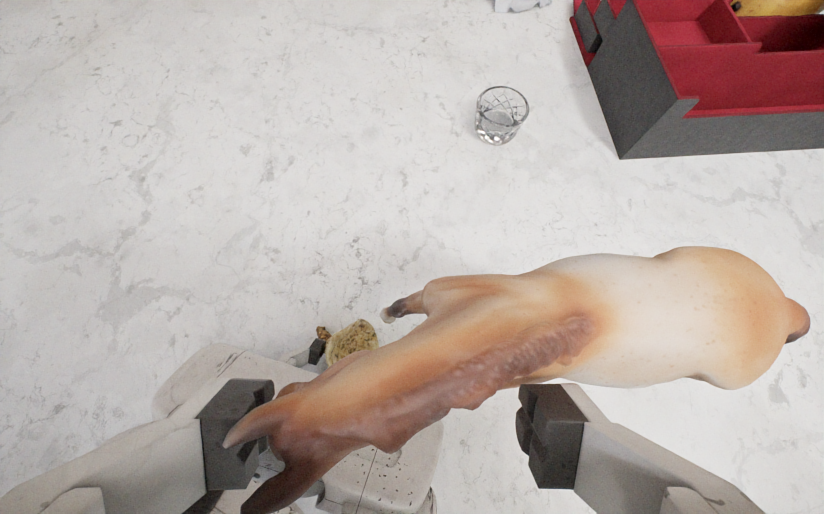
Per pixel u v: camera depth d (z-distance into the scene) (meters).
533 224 0.394
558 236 0.389
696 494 0.054
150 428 0.064
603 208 0.404
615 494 0.067
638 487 0.063
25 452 0.297
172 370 0.325
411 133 0.435
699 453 0.314
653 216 0.403
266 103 0.445
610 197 0.410
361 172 0.412
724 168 0.431
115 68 0.458
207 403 0.073
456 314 0.090
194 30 0.489
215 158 0.412
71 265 0.359
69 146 0.411
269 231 0.380
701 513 0.051
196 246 0.371
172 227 0.378
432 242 0.381
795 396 0.335
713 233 0.397
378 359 0.070
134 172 0.401
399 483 0.207
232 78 0.458
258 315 0.346
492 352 0.074
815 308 0.368
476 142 0.433
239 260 0.367
